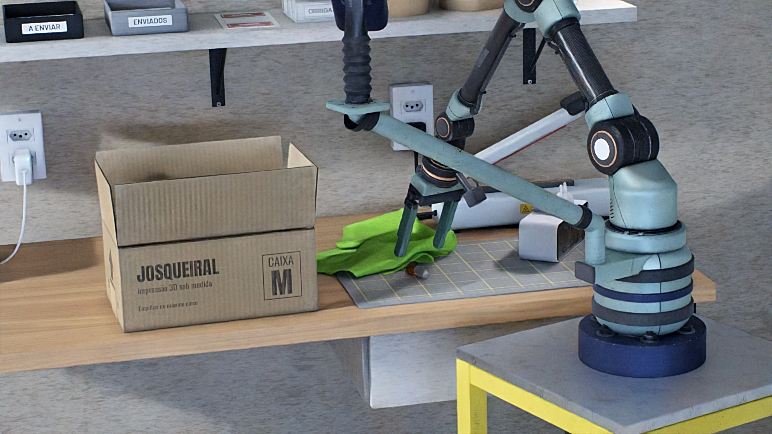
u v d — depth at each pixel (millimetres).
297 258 2650
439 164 2699
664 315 2350
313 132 3176
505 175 2195
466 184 2687
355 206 3230
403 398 2724
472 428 2500
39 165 3045
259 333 2612
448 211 2789
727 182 3387
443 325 2676
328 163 3197
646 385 2325
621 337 2377
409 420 3362
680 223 2384
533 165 3288
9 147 3026
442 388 2735
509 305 2692
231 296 2636
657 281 2335
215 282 2624
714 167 3373
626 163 2354
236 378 3261
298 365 3283
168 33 2861
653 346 2340
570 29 2422
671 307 2356
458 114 2637
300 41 2884
